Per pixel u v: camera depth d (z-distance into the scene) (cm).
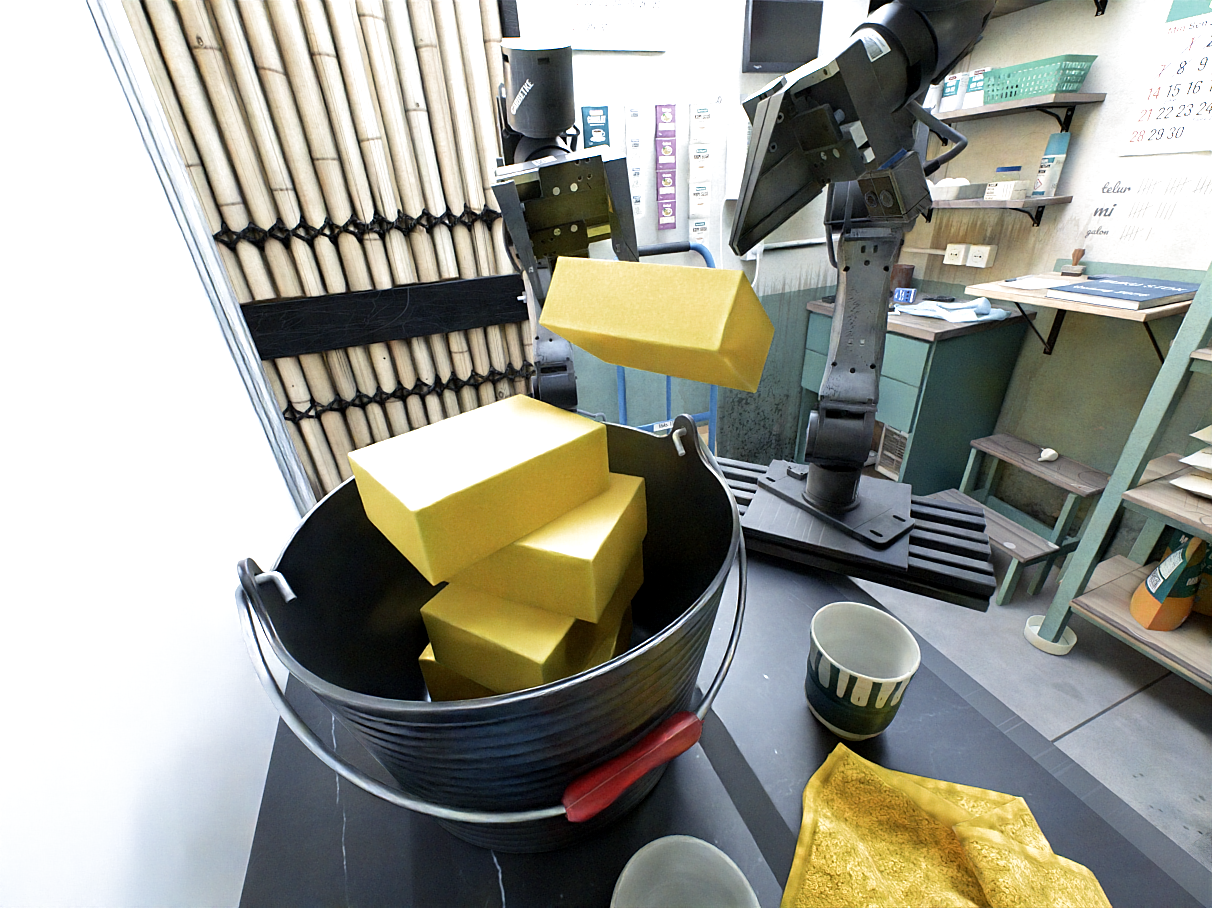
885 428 218.8
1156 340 140.8
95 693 27.2
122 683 29.3
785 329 203.6
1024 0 144.2
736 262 183.1
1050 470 158.0
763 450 227.2
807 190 36.2
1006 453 168.9
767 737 43.5
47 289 30.7
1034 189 152.6
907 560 55.4
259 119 113.2
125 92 46.4
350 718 26.2
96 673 27.6
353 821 39.6
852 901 31.8
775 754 42.1
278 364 135.0
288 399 140.5
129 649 30.5
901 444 225.2
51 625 25.4
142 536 34.2
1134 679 137.9
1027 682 139.2
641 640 53.1
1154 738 123.6
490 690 38.5
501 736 25.0
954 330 155.4
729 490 38.4
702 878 29.3
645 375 189.0
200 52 105.3
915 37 31.0
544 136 45.3
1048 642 145.3
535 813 27.1
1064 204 153.6
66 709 25.1
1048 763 40.4
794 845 36.3
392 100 121.0
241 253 121.8
